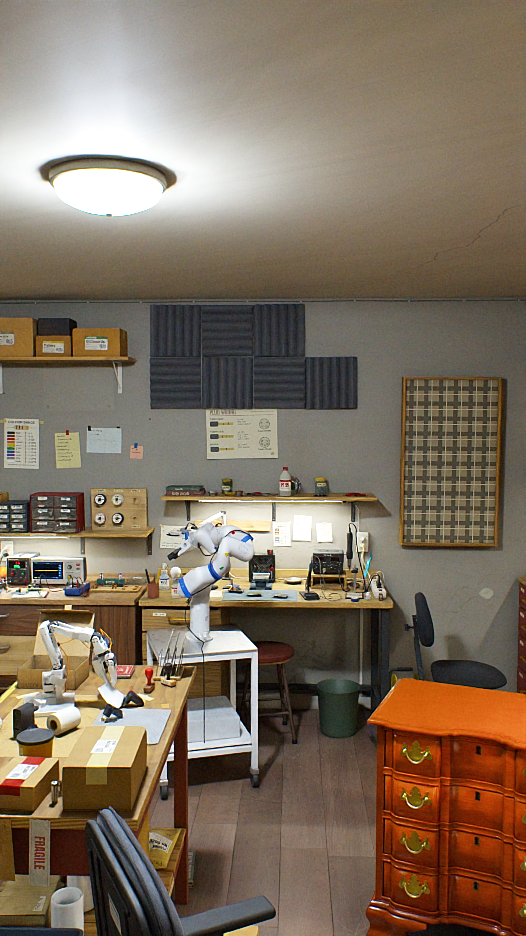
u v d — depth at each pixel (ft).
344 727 14.267
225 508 15.540
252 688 12.279
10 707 8.121
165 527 15.611
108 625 13.771
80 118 5.972
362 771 12.959
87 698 8.374
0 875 5.945
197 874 10.052
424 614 13.199
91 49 4.845
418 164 7.066
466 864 8.512
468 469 15.077
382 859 8.817
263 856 10.463
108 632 13.780
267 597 13.841
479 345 15.114
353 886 9.796
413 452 15.105
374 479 15.377
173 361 15.235
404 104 5.702
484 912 8.469
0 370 15.521
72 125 6.116
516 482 15.267
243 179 7.516
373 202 8.328
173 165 7.095
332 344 15.229
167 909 3.970
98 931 5.057
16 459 15.641
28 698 8.237
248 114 5.892
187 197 8.138
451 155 6.821
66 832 6.038
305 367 15.259
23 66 5.081
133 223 9.242
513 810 8.224
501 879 8.331
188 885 9.543
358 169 7.210
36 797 6.028
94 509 15.161
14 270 12.245
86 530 15.163
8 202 8.331
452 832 8.529
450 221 9.144
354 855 10.488
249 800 11.983
